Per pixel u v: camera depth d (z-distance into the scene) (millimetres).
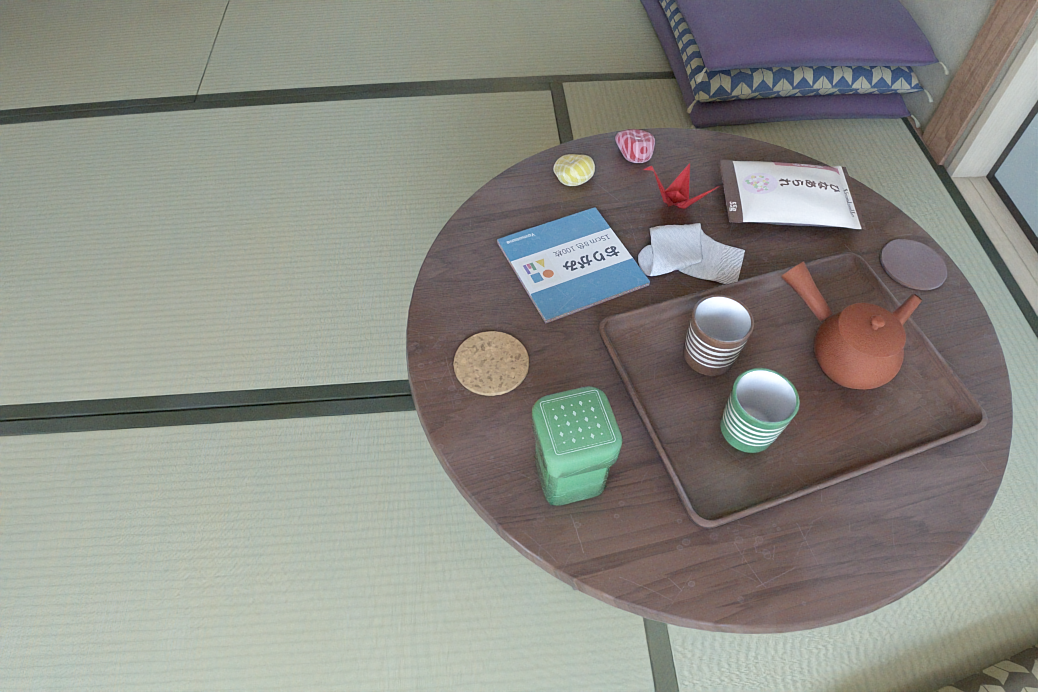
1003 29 1310
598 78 1716
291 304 1297
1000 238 1413
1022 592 994
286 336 1254
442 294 882
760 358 821
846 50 1467
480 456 753
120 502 1067
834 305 868
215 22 1866
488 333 841
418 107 1643
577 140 1059
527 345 838
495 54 1773
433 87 1691
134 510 1060
